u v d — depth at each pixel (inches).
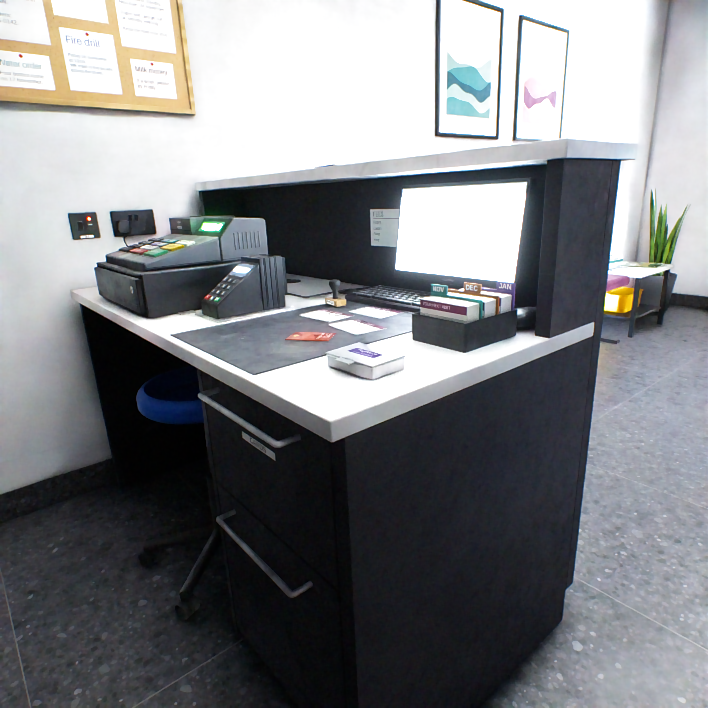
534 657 44.52
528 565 40.80
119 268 50.75
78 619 50.74
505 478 35.39
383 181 53.39
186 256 49.05
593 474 72.49
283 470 30.49
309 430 26.94
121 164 67.44
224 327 41.89
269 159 80.93
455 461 30.98
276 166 81.98
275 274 47.29
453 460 30.82
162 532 63.70
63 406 69.17
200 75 71.48
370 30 87.96
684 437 81.94
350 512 25.86
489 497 34.53
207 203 73.46
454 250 44.37
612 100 145.10
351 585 27.24
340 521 26.59
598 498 66.85
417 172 42.74
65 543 62.38
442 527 31.60
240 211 76.99
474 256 42.81
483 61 107.24
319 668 33.02
